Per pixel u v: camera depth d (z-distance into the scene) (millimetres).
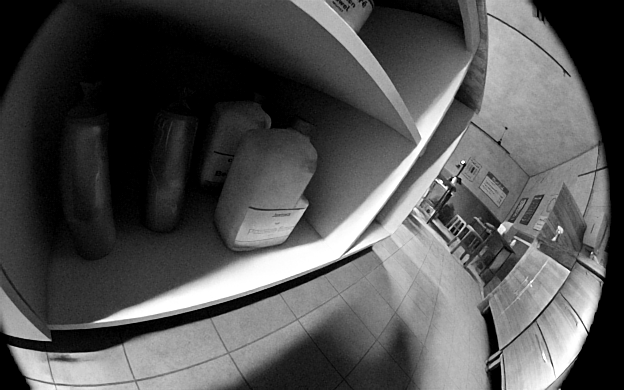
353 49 135
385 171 446
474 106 541
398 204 901
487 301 1081
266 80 725
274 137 309
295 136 323
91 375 112
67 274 142
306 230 577
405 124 284
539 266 572
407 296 777
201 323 335
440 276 1205
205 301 269
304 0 83
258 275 366
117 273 210
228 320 372
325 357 396
